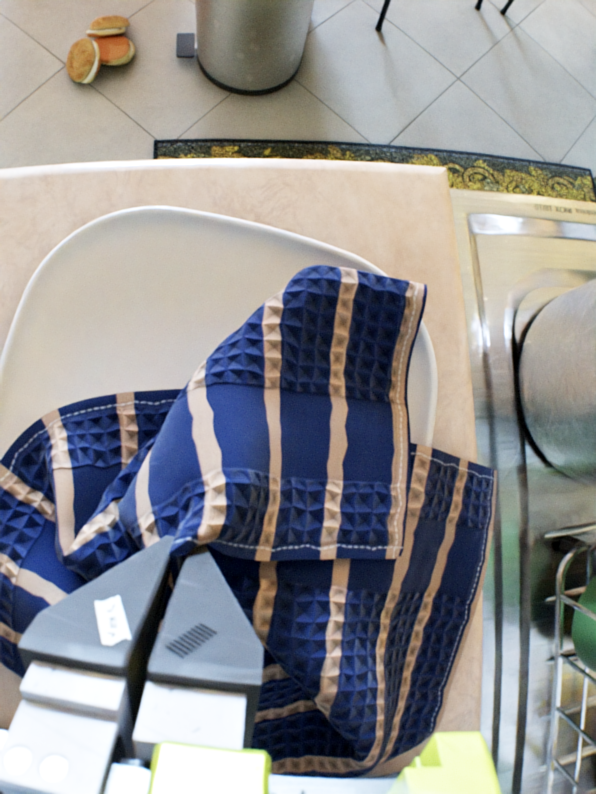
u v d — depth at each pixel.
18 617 0.181
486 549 0.234
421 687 0.220
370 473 0.203
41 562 0.186
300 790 0.087
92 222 0.206
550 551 0.285
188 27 1.192
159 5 1.187
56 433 0.197
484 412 0.272
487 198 0.286
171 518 0.162
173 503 0.163
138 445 0.205
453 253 0.248
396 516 0.204
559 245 0.300
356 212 0.241
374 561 0.201
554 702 0.255
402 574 0.207
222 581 0.135
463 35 1.318
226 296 0.219
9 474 0.192
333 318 0.204
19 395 0.199
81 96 1.133
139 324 0.212
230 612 0.121
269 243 0.219
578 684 0.281
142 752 0.088
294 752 0.203
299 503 0.189
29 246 0.217
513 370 0.288
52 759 0.081
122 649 0.101
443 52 1.298
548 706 0.276
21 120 1.105
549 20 1.386
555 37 1.379
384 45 1.270
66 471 0.185
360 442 0.204
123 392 0.206
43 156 1.106
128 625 0.110
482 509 0.236
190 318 0.216
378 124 1.239
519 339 0.295
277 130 1.196
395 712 0.209
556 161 1.317
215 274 0.218
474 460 0.240
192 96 1.174
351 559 0.197
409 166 0.251
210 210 0.231
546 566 0.284
